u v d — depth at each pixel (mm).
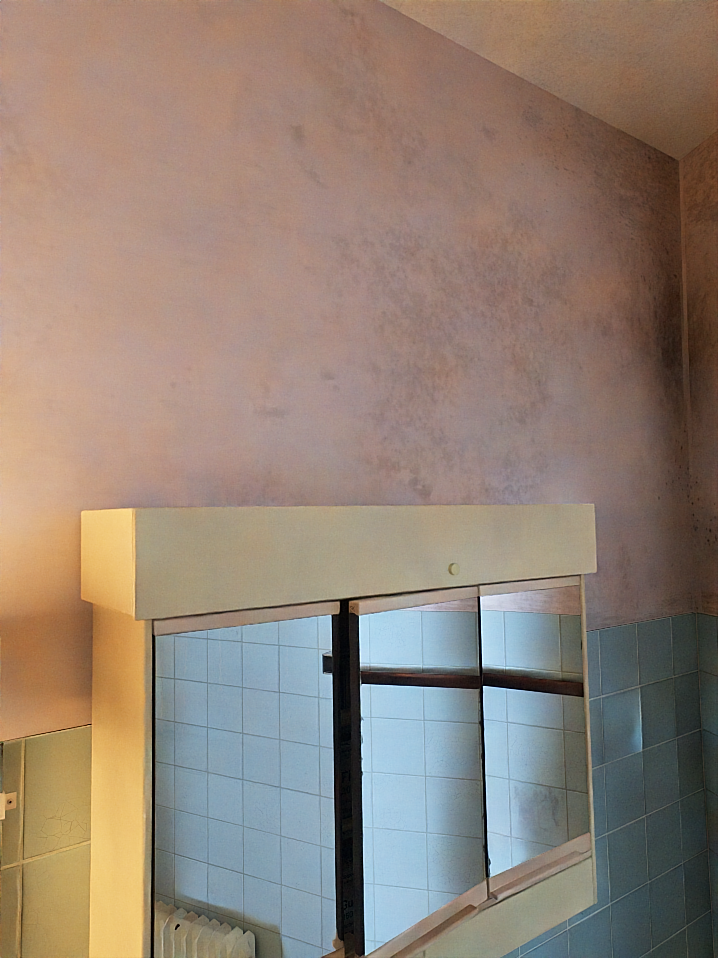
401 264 947
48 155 683
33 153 675
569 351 1158
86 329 696
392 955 666
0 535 641
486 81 1066
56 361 677
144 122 742
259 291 814
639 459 1264
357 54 919
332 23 897
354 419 887
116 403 709
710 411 1304
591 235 1209
